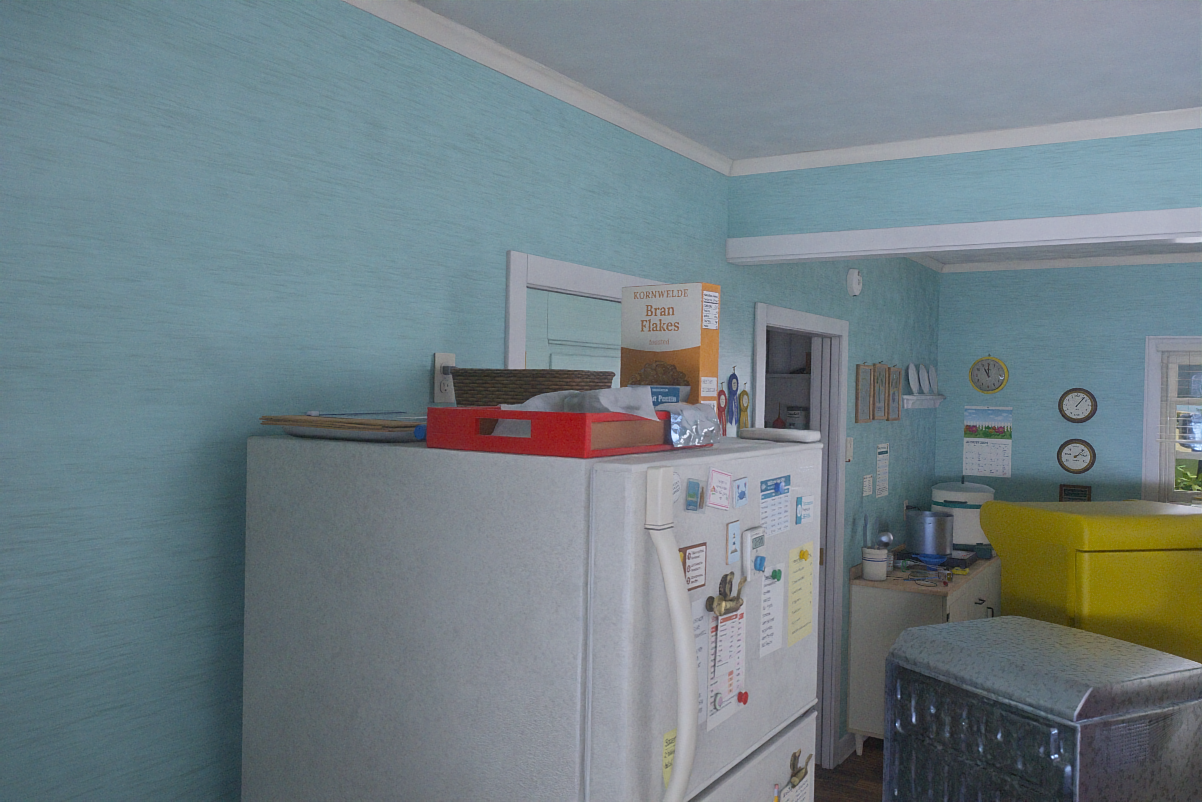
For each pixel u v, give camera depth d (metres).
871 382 5.018
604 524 1.327
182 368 1.690
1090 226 2.912
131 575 1.619
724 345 3.547
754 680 1.672
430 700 1.489
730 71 2.528
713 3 2.083
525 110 2.503
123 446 1.602
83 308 1.540
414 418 1.777
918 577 4.903
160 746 1.671
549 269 2.581
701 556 1.482
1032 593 4.167
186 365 1.696
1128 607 3.890
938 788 3.154
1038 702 2.817
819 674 4.667
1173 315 5.584
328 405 1.970
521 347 2.486
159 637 1.665
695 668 1.320
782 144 3.270
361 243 2.036
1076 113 2.840
